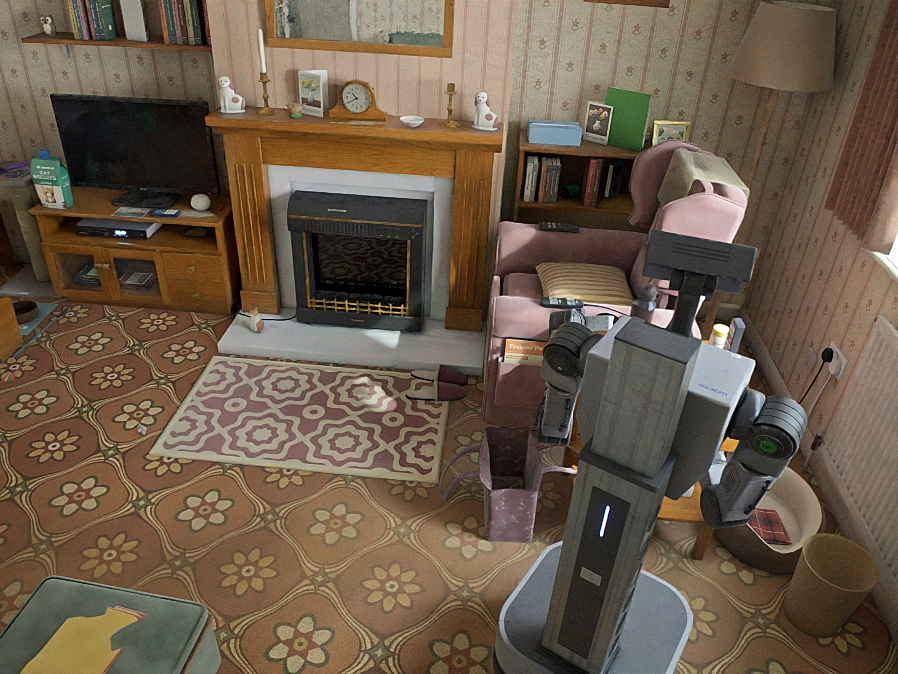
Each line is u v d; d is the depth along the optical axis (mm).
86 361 3047
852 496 2283
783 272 3123
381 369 3107
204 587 2098
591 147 2999
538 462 2327
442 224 3116
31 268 3692
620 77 3030
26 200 3350
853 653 2003
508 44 2717
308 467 2549
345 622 2023
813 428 2714
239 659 1905
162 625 1612
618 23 2911
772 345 3179
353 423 2772
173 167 3172
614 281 2668
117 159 3172
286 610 2046
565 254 2916
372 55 2783
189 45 2930
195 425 2713
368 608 2067
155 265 3254
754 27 2639
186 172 3181
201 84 3197
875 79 2254
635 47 2957
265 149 2929
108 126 3088
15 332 3080
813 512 2303
